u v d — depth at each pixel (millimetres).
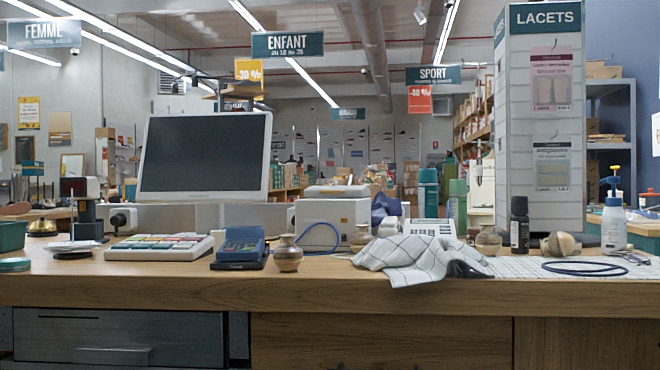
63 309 1030
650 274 931
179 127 1511
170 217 1665
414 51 13470
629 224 3189
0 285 1023
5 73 11648
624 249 1138
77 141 11469
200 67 12886
